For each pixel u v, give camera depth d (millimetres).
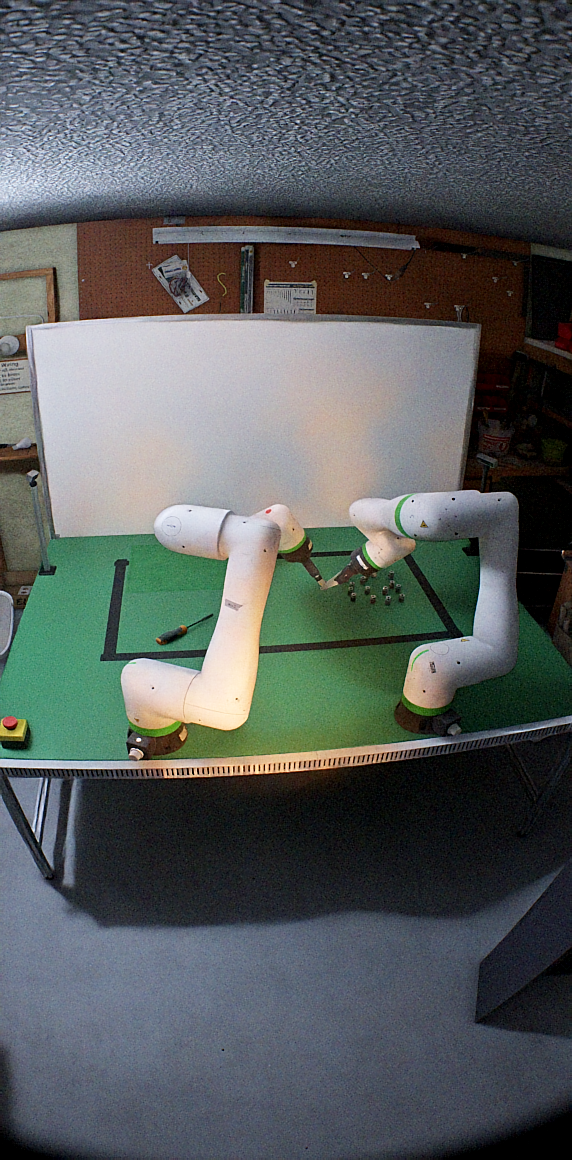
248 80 457
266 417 2428
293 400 2403
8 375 3049
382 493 2641
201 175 1217
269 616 2089
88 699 1697
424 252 2990
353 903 1771
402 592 2223
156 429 2409
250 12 277
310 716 1652
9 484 3386
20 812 1634
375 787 2260
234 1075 1165
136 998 1415
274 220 2831
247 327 2241
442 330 2301
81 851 1951
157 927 1678
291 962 1562
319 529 2678
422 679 1506
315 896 1805
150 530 2625
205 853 1977
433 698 1519
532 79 348
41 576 2306
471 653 1511
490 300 3160
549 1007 1272
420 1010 1354
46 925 1640
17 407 3174
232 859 1955
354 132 696
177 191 1559
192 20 290
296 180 1309
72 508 2539
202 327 2225
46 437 2375
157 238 2507
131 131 685
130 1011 1367
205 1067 1190
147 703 1424
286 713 1664
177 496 2560
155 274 2895
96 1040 1250
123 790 2237
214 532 1421
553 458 3124
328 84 462
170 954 1582
